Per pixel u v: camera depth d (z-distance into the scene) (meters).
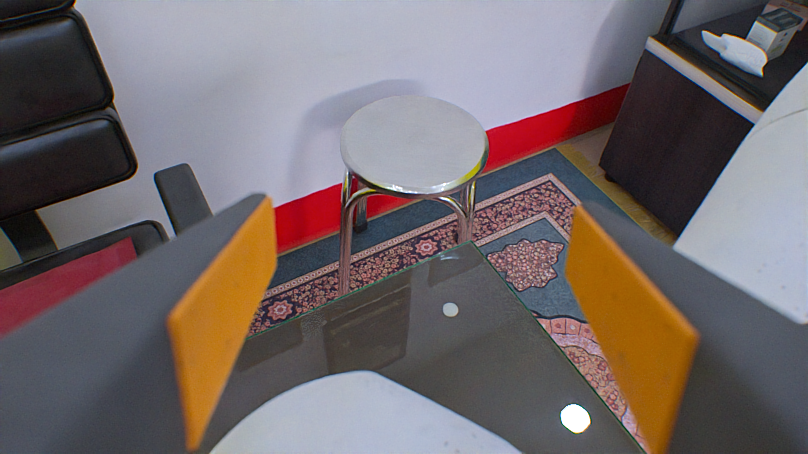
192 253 0.091
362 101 1.376
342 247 1.286
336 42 1.222
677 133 1.498
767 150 0.180
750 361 0.064
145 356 0.067
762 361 0.064
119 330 0.068
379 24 1.245
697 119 1.428
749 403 0.061
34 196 0.917
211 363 0.087
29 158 0.882
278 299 1.507
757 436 0.059
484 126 1.683
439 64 1.418
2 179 0.878
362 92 1.356
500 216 1.720
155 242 1.047
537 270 1.591
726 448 0.064
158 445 0.071
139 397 0.065
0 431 0.050
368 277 1.561
